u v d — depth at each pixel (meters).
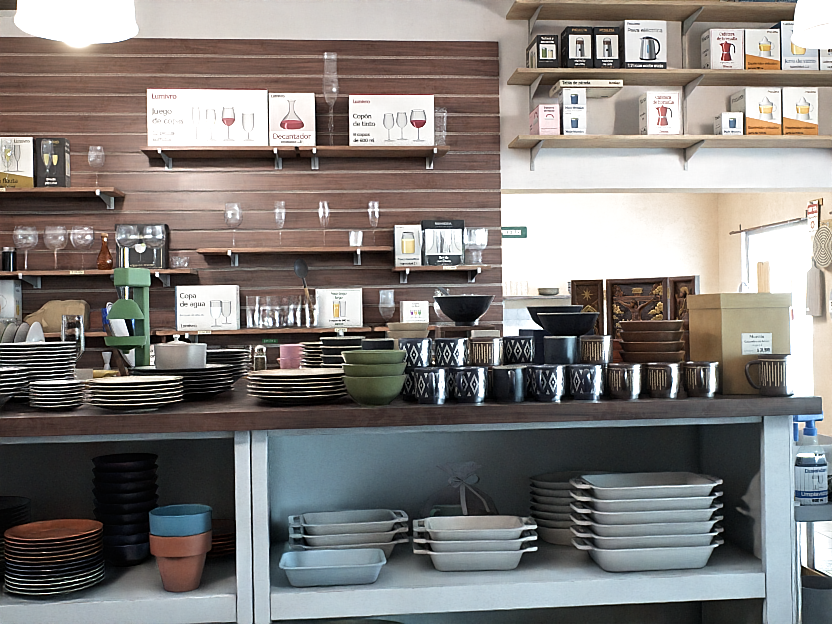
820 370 7.132
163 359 2.392
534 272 8.782
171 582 2.146
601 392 2.212
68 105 4.689
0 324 2.777
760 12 4.849
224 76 4.772
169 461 2.598
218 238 4.755
